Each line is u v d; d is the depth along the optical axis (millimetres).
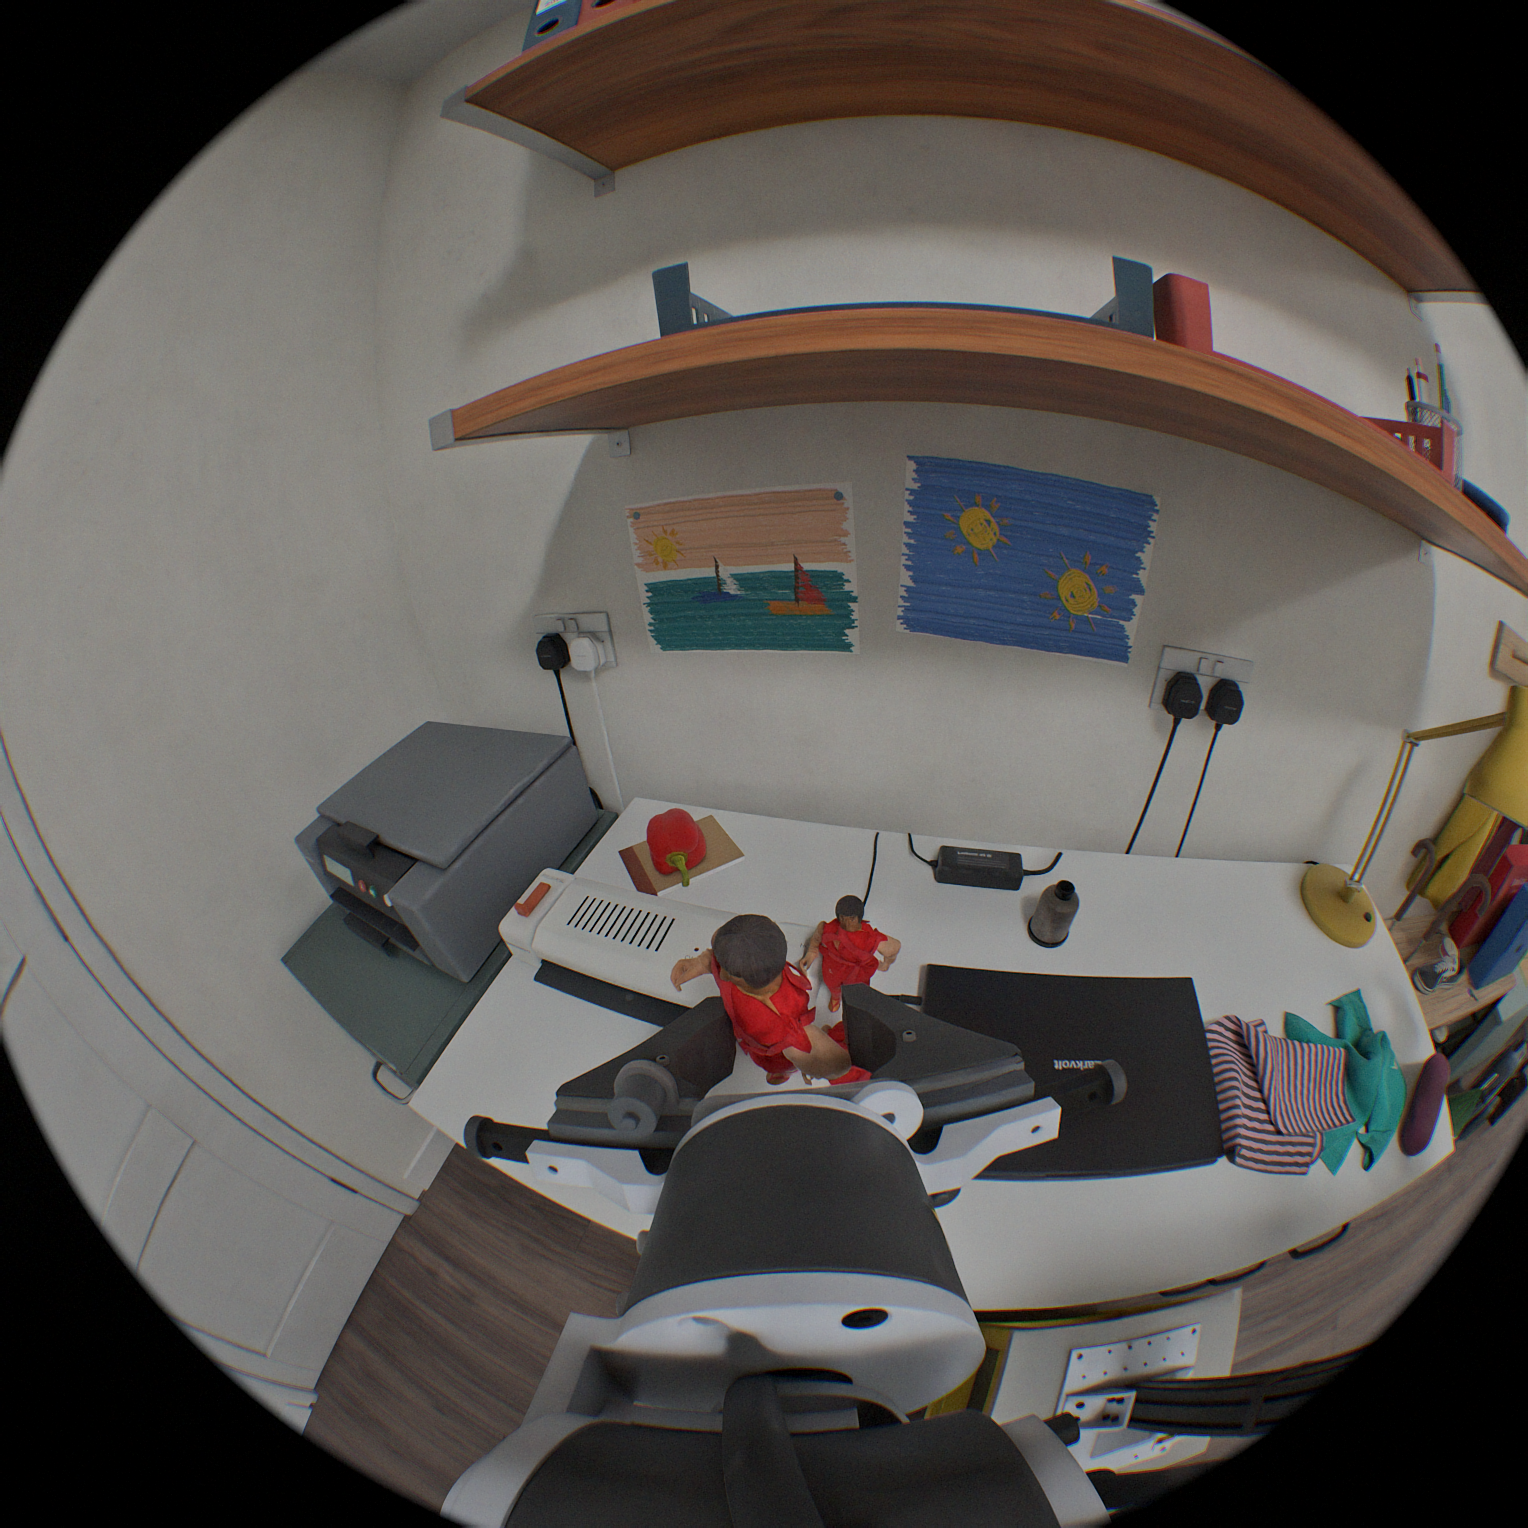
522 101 149
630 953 473
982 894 596
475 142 288
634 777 859
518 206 379
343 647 668
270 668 528
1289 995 364
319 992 488
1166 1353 164
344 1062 624
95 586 179
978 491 495
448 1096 374
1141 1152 275
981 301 379
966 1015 435
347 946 569
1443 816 391
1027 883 602
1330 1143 184
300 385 426
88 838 194
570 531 651
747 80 191
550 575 697
